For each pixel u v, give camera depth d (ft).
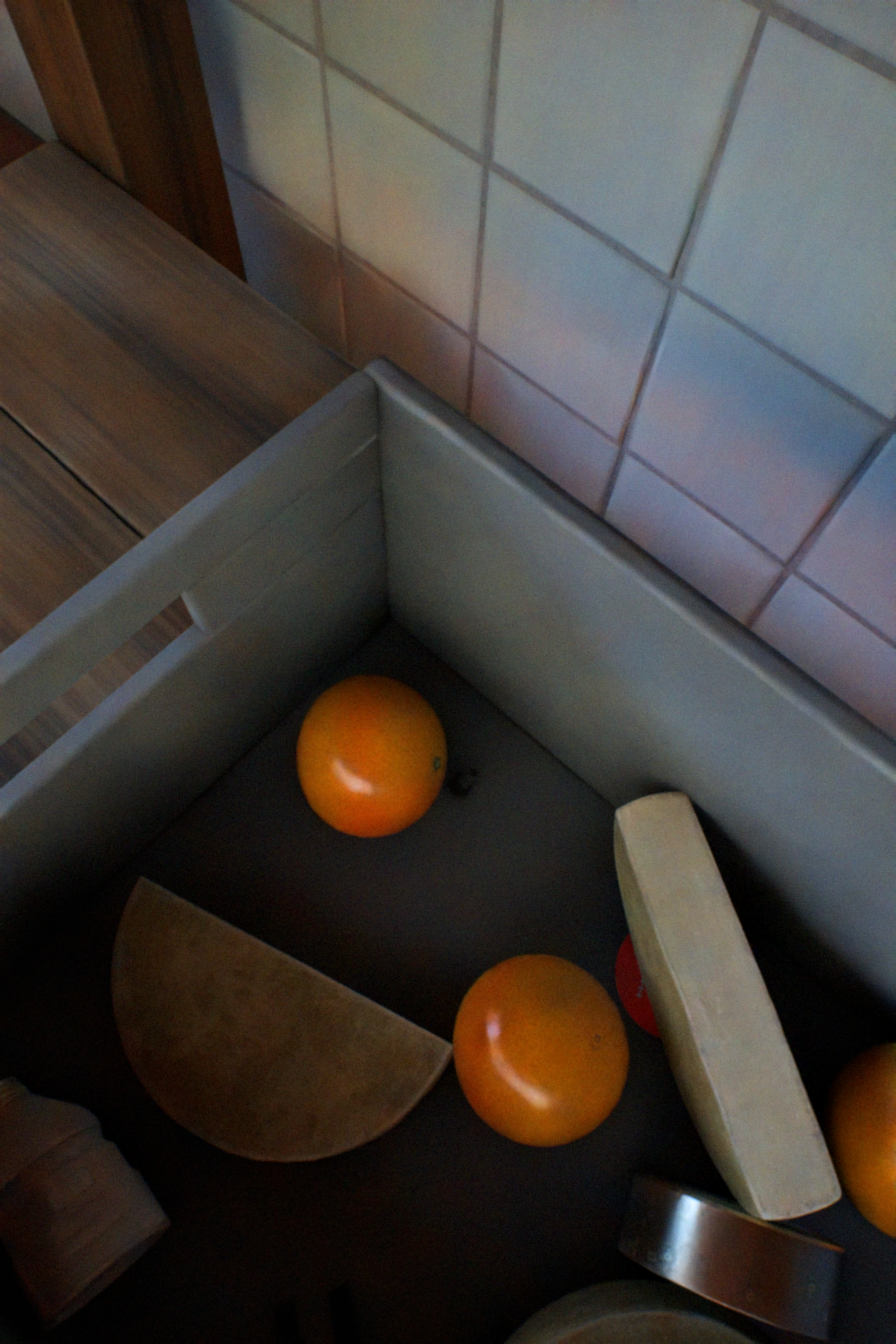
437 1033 1.156
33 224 1.767
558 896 1.231
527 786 1.293
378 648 1.373
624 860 1.083
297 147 1.932
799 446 1.530
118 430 1.571
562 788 1.293
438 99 1.556
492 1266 1.054
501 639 1.157
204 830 1.252
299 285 2.330
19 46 2.498
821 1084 1.145
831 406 1.426
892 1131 0.950
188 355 1.644
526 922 1.216
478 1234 1.066
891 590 1.611
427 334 2.079
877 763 0.774
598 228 1.509
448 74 1.502
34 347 1.641
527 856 1.252
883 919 0.954
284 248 2.256
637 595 0.855
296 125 1.882
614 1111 1.125
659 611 0.848
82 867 1.132
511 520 0.926
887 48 1.030
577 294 1.650
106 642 0.852
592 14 1.251
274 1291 1.037
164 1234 1.056
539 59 1.361
